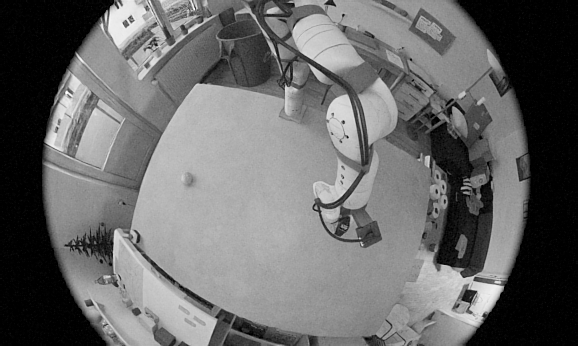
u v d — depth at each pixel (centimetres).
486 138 71.9
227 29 112.2
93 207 62.8
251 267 65.0
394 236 68.2
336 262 65.9
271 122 81.2
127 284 52.3
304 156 77.1
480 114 69.8
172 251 64.6
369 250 66.9
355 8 86.1
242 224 69.6
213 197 72.1
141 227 66.2
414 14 49.2
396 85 122.4
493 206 68.6
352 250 67.1
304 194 73.1
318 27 12.2
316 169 75.8
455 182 132.2
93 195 62.9
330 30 12.2
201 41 120.3
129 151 114.9
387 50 106.3
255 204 71.8
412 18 56.2
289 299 61.3
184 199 71.4
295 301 61.0
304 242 68.2
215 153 77.1
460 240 92.7
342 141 17.0
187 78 139.7
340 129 15.7
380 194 73.3
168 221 68.3
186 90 150.1
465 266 79.8
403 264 64.0
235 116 82.1
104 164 79.8
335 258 66.3
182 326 50.4
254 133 79.7
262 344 77.0
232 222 69.7
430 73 106.7
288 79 54.2
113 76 48.5
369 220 25.7
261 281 63.4
